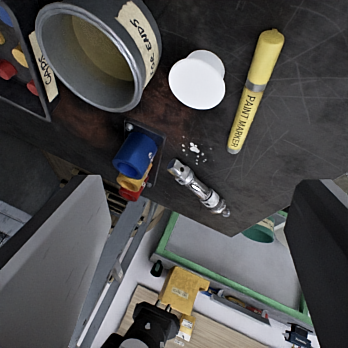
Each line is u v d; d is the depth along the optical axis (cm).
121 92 24.2
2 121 52.3
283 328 160.8
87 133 41.4
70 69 23.0
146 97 28.4
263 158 29.0
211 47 20.2
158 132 32.3
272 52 16.6
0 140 72.8
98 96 24.1
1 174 79.4
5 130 56.1
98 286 48.5
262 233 172.0
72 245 5.7
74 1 16.8
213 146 30.9
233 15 17.6
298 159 26.8
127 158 31.4
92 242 6.7
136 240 115.8
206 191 38.3
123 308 151.0
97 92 24.2
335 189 6.0
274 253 182.2
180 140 32.6
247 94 20.4
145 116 31.4
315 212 5.5
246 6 16.8
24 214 52.2
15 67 33.1
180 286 132.7
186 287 133.0
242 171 32.8
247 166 31.5
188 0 17.9
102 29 16.3
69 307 5.6
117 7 17.5
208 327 152.2
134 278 159.4
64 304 5.3
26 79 34.4
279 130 24.6
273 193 34.1
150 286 158.9
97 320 99.3
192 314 153.9
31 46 24.5
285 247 185.7
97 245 7.1
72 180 6.8
